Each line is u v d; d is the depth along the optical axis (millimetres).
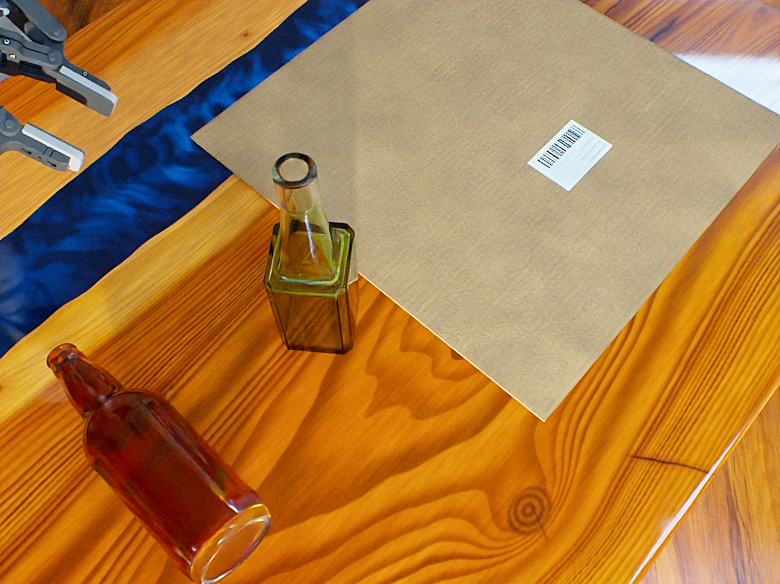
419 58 788
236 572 550
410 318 648
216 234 689
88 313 651
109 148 737
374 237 683
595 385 619
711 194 705
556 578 547
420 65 783
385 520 567
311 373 624
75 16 1903
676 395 614
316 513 570
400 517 568
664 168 719
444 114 752
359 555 555
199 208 703
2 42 451
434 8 824
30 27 486
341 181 713
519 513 569
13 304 655
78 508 572
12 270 672
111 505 573
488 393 615
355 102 759
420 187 709
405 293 655
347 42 799
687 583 1258
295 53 798
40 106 763
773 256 677
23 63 478
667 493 576
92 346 636
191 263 675
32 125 454
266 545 559
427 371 625
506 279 661
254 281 666
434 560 553
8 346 636
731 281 665
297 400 613
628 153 728
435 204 700
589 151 729
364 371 625
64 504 573
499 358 626
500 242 680
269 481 581
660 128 743
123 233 690
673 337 639
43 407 610
